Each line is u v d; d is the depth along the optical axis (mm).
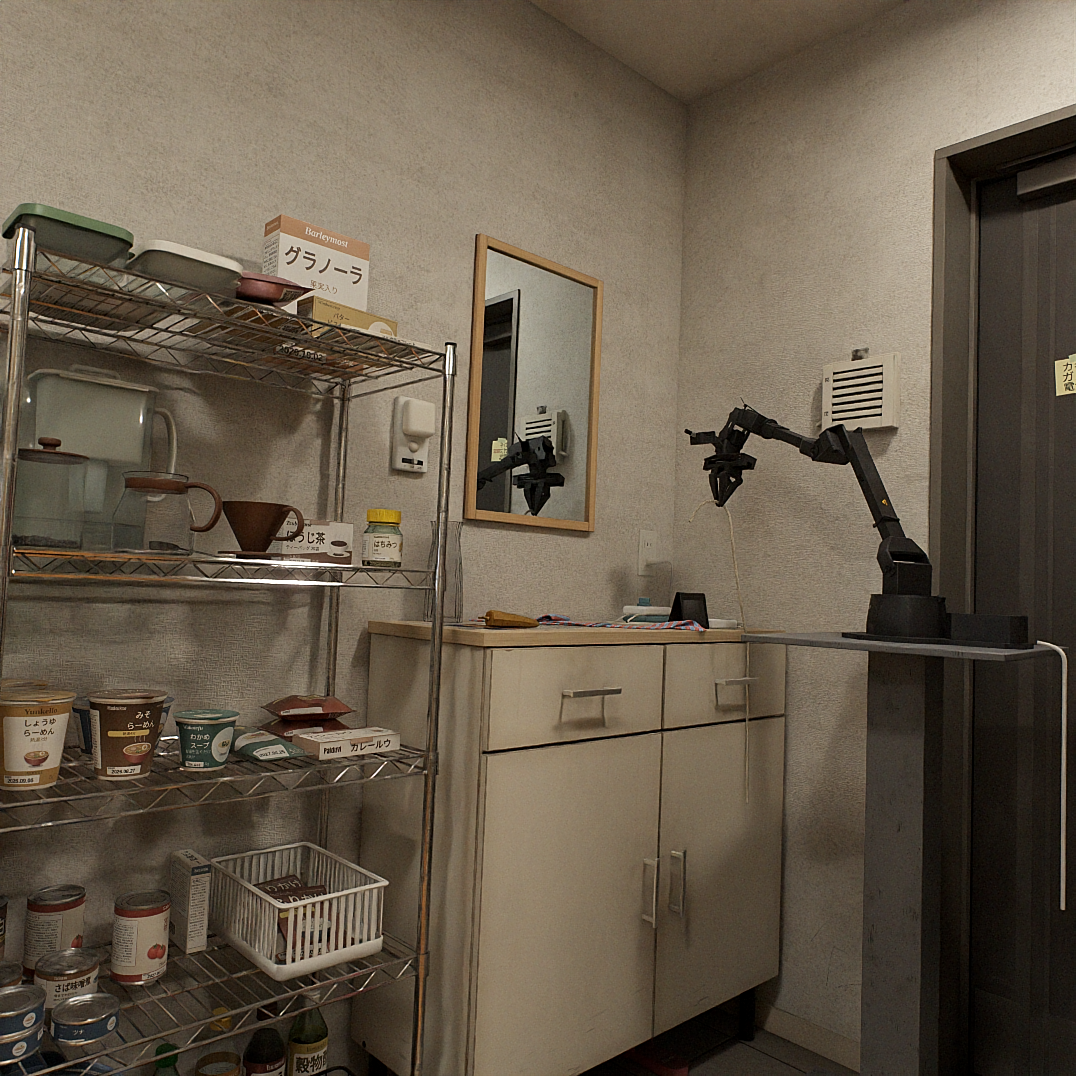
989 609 1926
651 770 1727
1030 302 1906
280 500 1605
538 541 2046
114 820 1403
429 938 1517
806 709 2064
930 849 1518
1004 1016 1849
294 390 1588
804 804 2051
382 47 1769
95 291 1157
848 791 1974
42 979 1143
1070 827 1784
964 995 1888
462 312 1901
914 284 1942
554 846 1543
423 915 1365
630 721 1687
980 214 1996
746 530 2219
